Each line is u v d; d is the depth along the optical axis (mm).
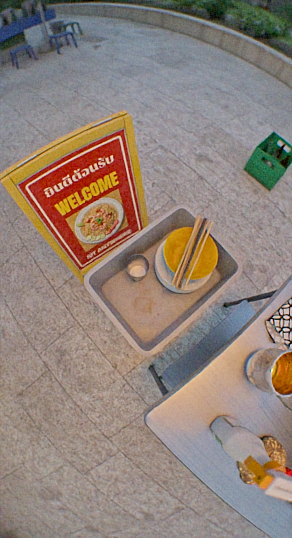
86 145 552
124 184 755
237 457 242
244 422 351
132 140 614
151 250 751
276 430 342
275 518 271
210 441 343
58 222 716
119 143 605
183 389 370
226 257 648
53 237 754
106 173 673
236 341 392
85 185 664
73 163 576
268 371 292
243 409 358
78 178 628
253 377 331
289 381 312
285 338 376
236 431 277
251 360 358
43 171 538
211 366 380
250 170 1365
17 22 1470
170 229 746
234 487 310
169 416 357
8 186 499
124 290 717
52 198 628
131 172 728
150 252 750
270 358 306
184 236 638
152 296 713
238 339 392
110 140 580
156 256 666
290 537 239
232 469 323
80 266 977
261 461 204
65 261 883
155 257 692
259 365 321
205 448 339
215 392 368
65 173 587
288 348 384
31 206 602
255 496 299
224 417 341
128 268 685
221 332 843
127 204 847
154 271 734
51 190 604
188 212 663
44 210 643
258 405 359
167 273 664
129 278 727
